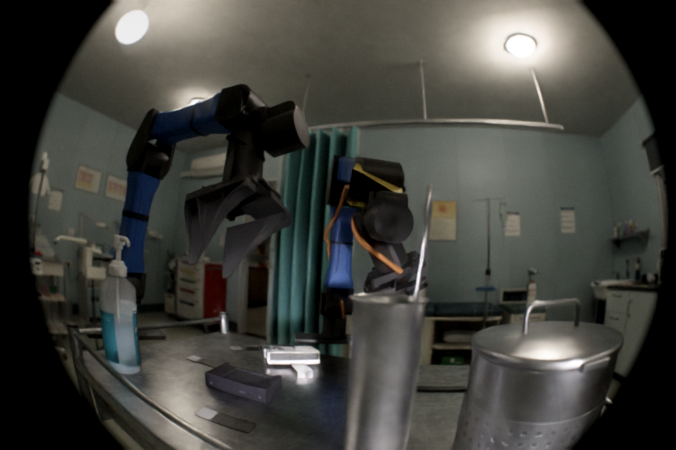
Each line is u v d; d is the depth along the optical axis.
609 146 2.363
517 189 2.893
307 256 2.124
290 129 0.365
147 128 0.438
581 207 2.600
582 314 2.394
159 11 1.320
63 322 1.802
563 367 0.135
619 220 2.247
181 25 1.550
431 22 1.623
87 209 2.580
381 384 0.180
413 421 0.298
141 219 0.459
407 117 3.119
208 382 0.342
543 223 2.742
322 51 2.071
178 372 0.360
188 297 3.343
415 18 1.609
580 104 2.079
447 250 3.034
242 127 0.393
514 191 2.901
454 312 2.331
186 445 0.182
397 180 0.461
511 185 2.921
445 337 2.490
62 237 1.267
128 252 0.435
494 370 0.182
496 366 0.181
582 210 2.591
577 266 2.522
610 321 1.643
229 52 2.006
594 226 2.507
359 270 3.278
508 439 0.145
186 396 0.290
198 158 4.091
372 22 1.703
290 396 0.363
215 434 0.221
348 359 0.570
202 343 0.542
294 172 2.222
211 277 3.434
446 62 2.060
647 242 1.626
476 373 0.205
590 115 2.191
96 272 1.534
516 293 2.538
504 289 2.593
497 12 1.358
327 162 2.258
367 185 0.458
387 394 0.178
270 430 0.258
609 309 1.708
